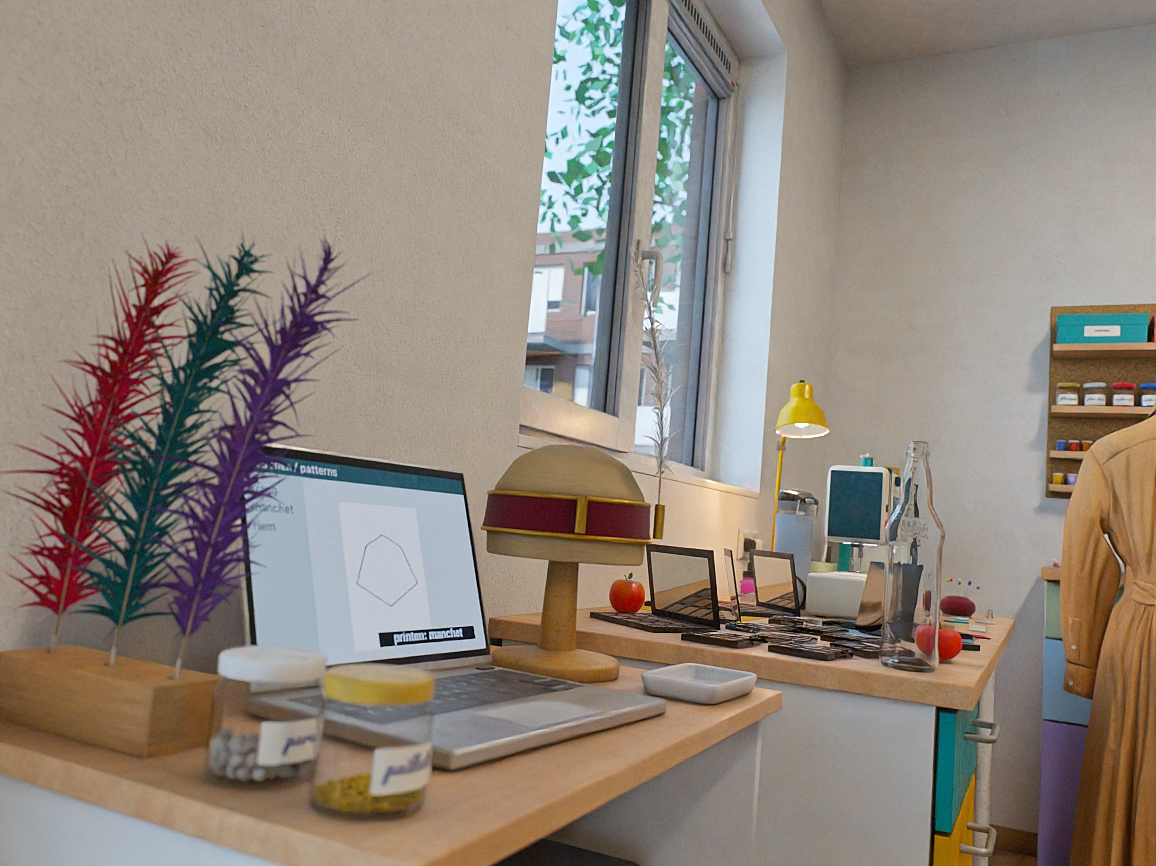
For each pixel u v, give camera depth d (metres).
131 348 0.684
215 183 0.882
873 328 3.259
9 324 0.712
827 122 3.160
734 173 2.705
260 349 0.937
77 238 0.760
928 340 3.171
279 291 0.958
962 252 3.159
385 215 1.105
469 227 1.263
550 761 0.670
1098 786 2.017
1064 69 3.092
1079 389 2.931
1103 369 2.908
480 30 1.274
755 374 2.595
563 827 1.145
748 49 2.687
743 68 2.737
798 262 2.860
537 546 1.015
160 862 0.532
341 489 0.877
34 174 0.726
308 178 0.991
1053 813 2.370
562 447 1.071
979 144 3.181
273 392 0.650
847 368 3.281
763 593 1.840
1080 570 2.147
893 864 1.050
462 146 1.243
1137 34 3.007
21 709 0.650
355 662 0.829
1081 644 2.161
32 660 0.651
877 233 3.297
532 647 1.078
